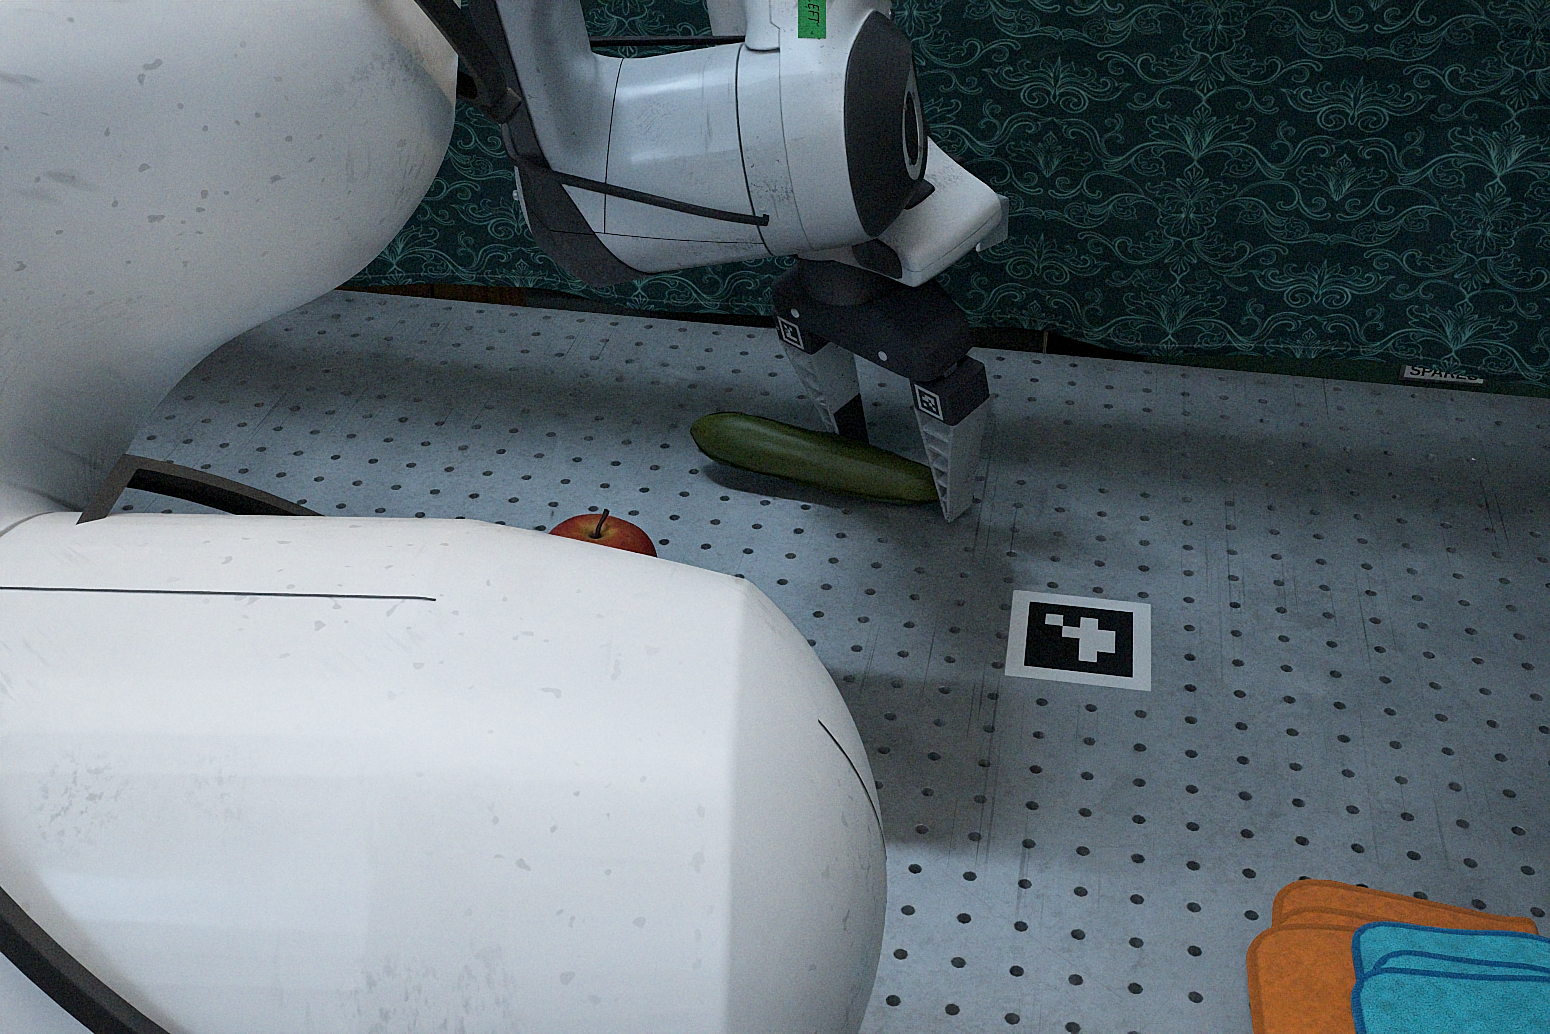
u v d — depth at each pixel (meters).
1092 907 0.757
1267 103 1.074
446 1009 0.208
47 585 0.232
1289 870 0.775
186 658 0.221
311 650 0.222
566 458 1.065
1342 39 1.048
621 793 0.216
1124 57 1.069
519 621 0.229
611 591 0.239
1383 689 0.880
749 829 0.219
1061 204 1.144
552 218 0.742
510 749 0.216
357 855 0.208
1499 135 1.058
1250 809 0.808
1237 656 0.903
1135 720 0.861
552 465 1.058
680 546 0.986
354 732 0.214
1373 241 1.119
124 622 0.226
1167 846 0.788
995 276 1.186
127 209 0.247
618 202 0.736
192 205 0.251
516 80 0.673
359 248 0.285
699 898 0.214
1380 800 0.813
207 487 0.278
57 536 0.244
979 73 1.100
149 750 0.214
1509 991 0.692
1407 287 1.132
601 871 0.212
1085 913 0.754
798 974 0.223
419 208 1.231
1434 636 0.917
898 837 0.793
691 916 0.213
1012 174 1.143
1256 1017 0.696
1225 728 0.855
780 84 0.719
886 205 0.740
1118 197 1.120
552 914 0.210
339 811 0.210
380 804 0.210
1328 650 0.907
